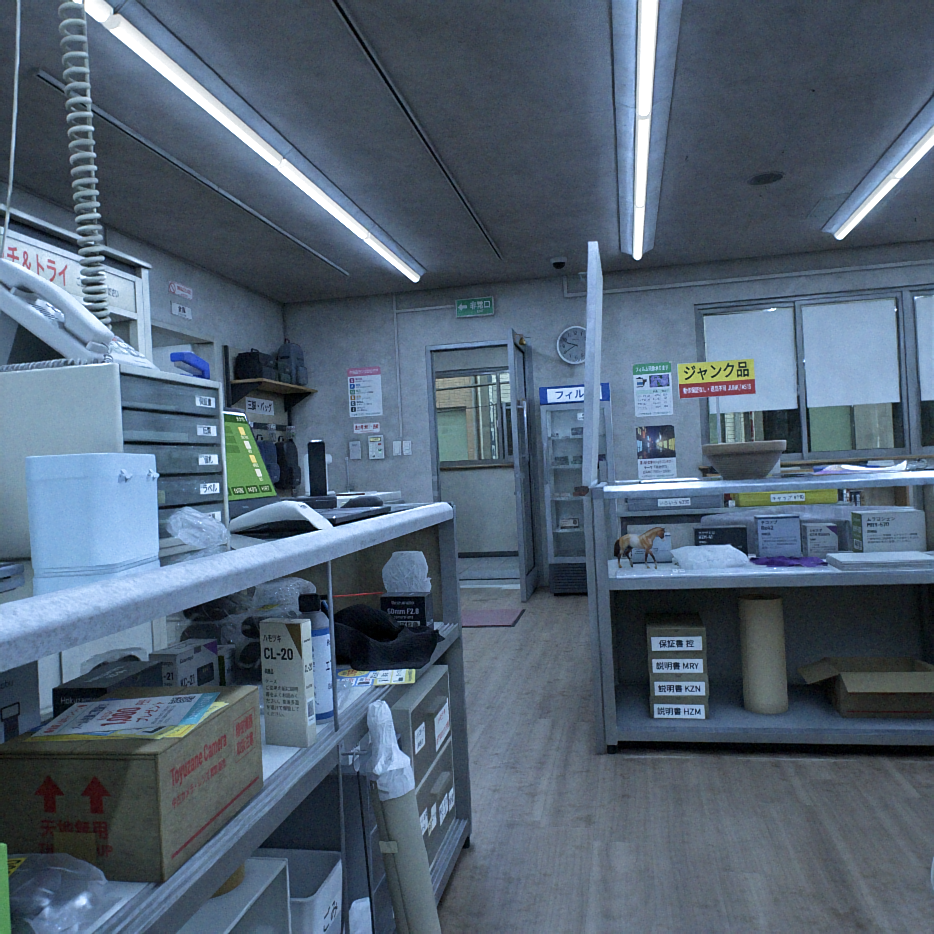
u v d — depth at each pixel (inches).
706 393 184.63
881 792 93.20
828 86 133.71
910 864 76.92
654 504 173.81
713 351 254.77
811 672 114.51
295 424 279.23
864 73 129.72
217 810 37.49
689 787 97.44
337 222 192.31
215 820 37.25
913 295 242.86
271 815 40.25
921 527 115.71
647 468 255.69
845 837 82.92
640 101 128.68
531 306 262.63
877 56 124.28
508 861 81.61
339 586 88.00
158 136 139.38
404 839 52.90
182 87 115.82
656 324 254.81
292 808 42.67
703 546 116.94
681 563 116.15
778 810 89.95
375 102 130.86
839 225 212.34
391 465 272.48
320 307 277.07
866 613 124.24
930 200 199.64
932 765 100.22
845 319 245.89
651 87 124.50
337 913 57.85
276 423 268.37
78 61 113.46
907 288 241.86
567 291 260.27
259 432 255.61
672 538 254.36
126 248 192.51
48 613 25.95
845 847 80.84
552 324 261.32
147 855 32.98
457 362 356.90
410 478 271.20
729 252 240.85
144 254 199.71
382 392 272.90
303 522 55.91
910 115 147.29
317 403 277.57
